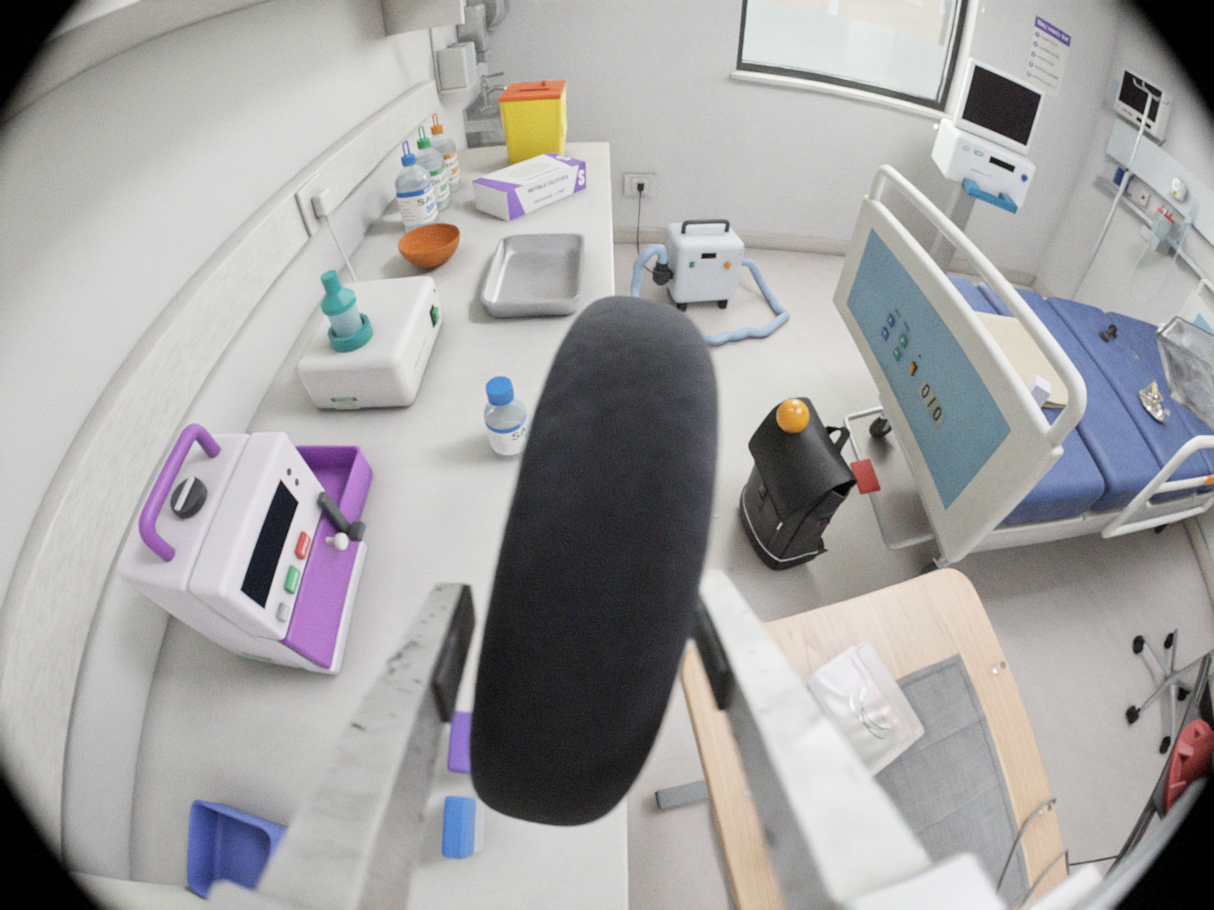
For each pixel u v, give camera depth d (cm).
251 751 36.5
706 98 203.6
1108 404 98.6
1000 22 142.0
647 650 8.2
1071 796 85.2
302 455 56.1
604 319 10.7
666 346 10.3
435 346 73.7
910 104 194.5
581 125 215.7
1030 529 92.2
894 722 41.6
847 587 141.1
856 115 202.3
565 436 8.9
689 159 229.2
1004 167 147.9
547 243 89.6
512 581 8.3
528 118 105.7
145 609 40.7
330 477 57.5
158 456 41.2
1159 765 77.0
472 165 124.5
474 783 9.7
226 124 49.2
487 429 57.2
